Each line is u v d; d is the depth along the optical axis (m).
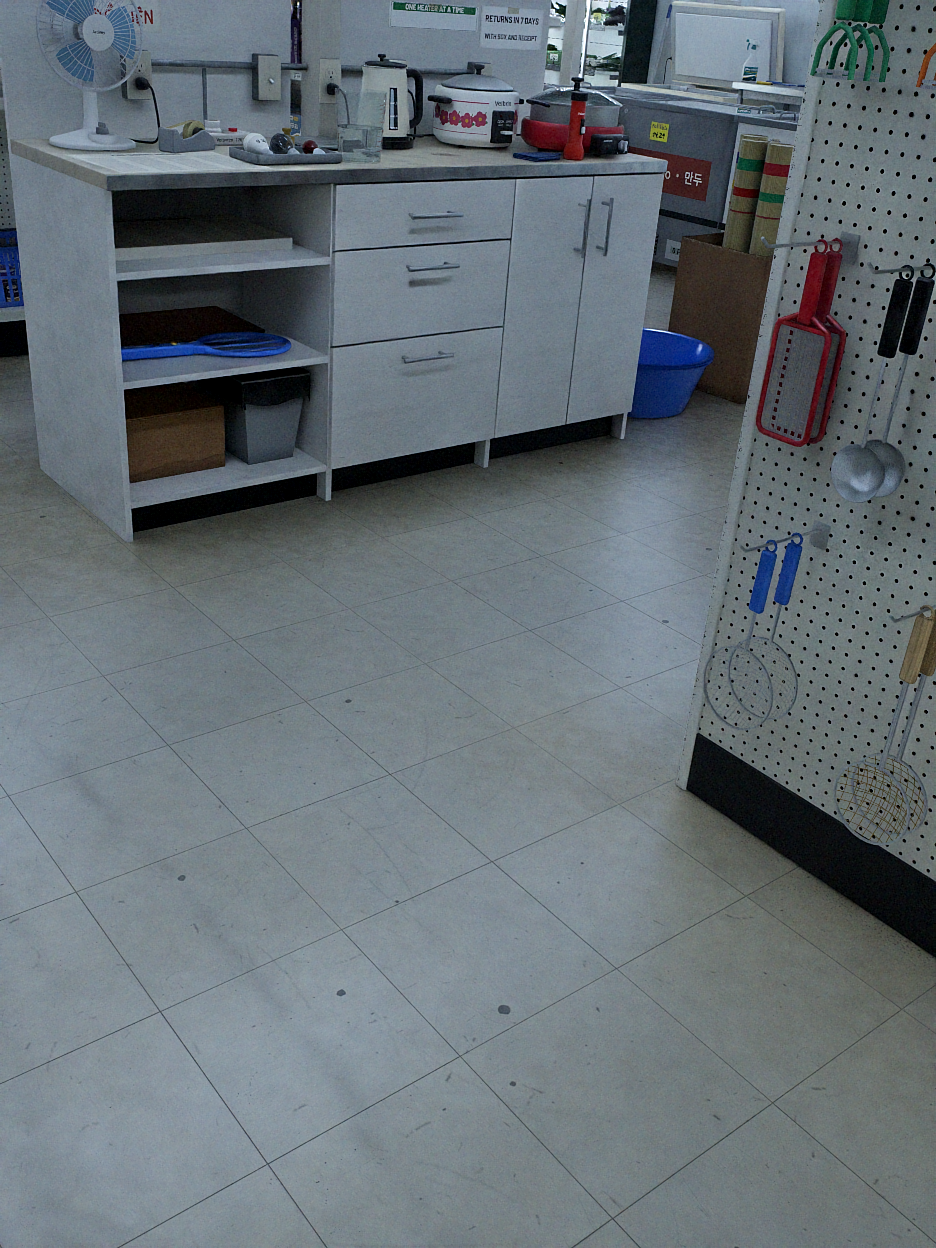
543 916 1.938
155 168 2.780
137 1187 1.457
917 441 1.726
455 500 3.501
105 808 2.108
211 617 2.760
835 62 1.614
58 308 3.076
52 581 2.865
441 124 3.575
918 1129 1.615
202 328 3.349
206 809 2.125
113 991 1.733
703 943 1.908
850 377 1.788
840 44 1.599
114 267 2.773
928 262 1.648
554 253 3.554
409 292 3.290
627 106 6.643
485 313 3.485
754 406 1.931
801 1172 1.542
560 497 3.580
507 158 3.435
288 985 1.767
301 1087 1.606
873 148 1.672
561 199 3.486
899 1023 1.785
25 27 2.981
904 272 1.679
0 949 1.791
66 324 3.058
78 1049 1.636
